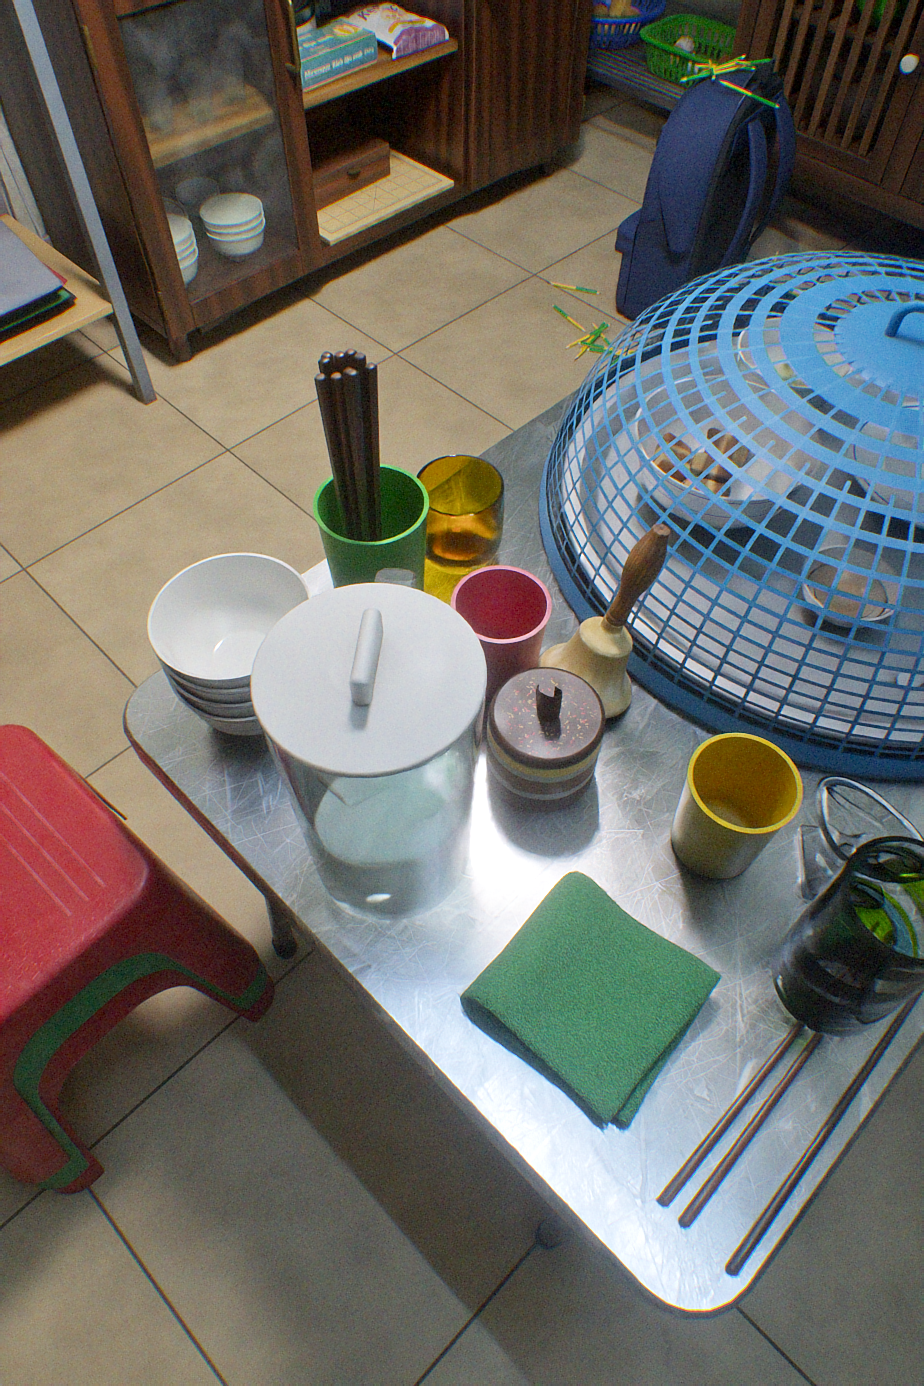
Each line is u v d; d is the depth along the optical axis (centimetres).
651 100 208.8
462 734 46.9
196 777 70.5
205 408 166.3
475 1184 95.6
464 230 202.3
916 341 71.0
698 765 63.7
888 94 179.7
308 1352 87.1
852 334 71.7
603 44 221.0
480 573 70.8
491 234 201.5
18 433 161.9
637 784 70.7
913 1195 95.4
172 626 67.4
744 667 76.8
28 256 145.5
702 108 151.8
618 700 72.8
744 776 65.7
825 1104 57.7
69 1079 100.9
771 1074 58.7
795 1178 54.7
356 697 46.4
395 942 63.4
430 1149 97.5
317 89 159.8
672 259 168.5
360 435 62.9
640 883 66.1
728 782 66.9
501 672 70.4
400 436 162.6
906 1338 88.2
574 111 202.8
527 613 73.5
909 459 65.1
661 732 73.5
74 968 73.7
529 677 67.1
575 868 66.7
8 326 141.4
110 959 76.6
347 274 191.7
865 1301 90.0
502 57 179.3
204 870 115.3
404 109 193.4
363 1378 86.0
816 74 185.9
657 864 67.0
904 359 69.8
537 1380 86.1
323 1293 89.9
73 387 169.4
